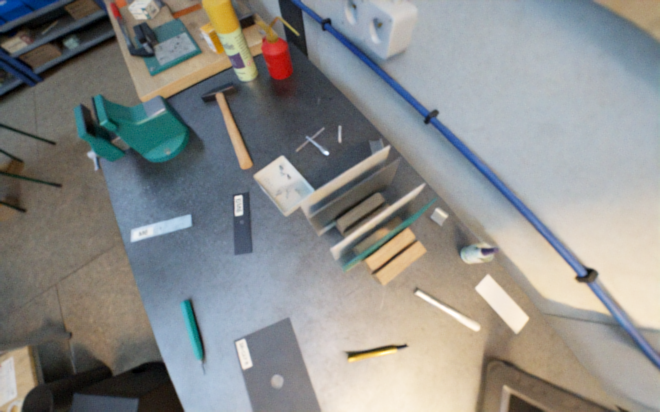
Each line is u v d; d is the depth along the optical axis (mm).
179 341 379
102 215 1382
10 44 1580
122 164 511
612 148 212
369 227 347
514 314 393
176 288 411
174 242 443
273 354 372
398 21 312
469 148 387
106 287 1221
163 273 421
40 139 1495
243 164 484
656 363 257
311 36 627
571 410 235
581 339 386
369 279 418
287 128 544
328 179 493
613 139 207
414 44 357
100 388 778
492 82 287
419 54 361
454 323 390
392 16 305
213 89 564
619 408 355
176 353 372
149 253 435
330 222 406
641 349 267
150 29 700
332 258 432
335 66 615
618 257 260
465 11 261
